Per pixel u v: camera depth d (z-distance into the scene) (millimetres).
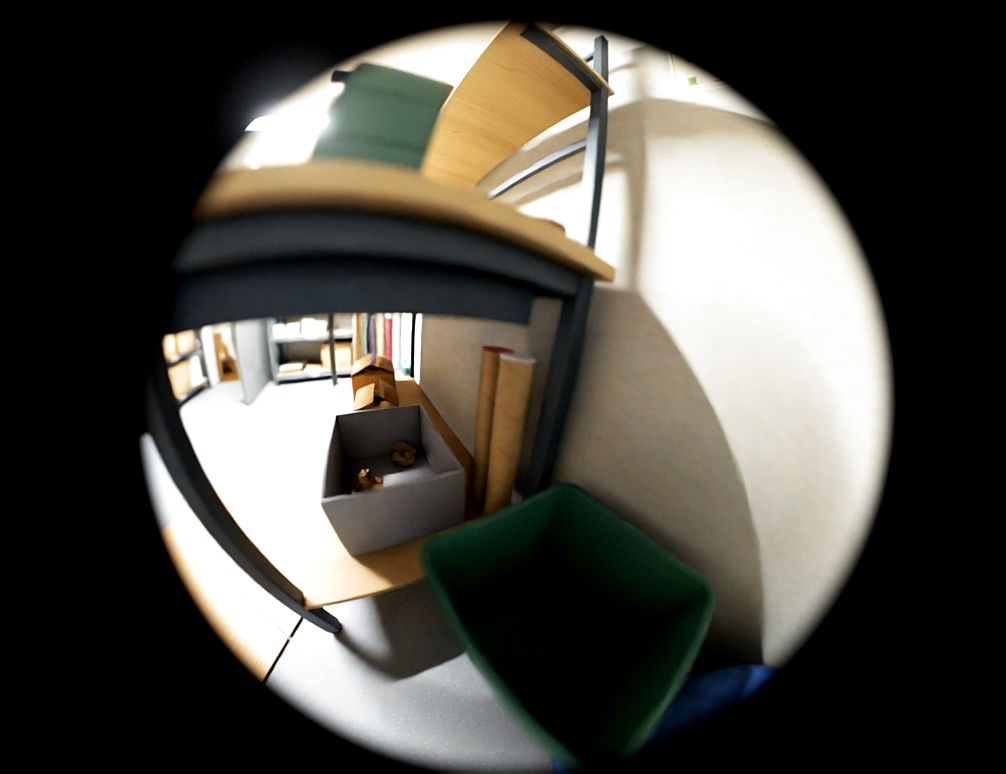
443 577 278
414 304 239
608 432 408
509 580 442
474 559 315
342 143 75
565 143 336
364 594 280
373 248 152
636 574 280
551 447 447
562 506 416
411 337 1506
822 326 96
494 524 310
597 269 293
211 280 67
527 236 209
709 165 142
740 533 196
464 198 152
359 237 139
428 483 418
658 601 237
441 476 433
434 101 89
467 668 284
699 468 265
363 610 350
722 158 119
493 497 518
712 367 242
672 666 98
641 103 152
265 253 88
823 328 95
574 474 488
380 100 63
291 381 1640
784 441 156
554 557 447
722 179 139
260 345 1255
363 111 63
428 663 274
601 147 227
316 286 159
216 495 103
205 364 897
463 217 169
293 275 136
